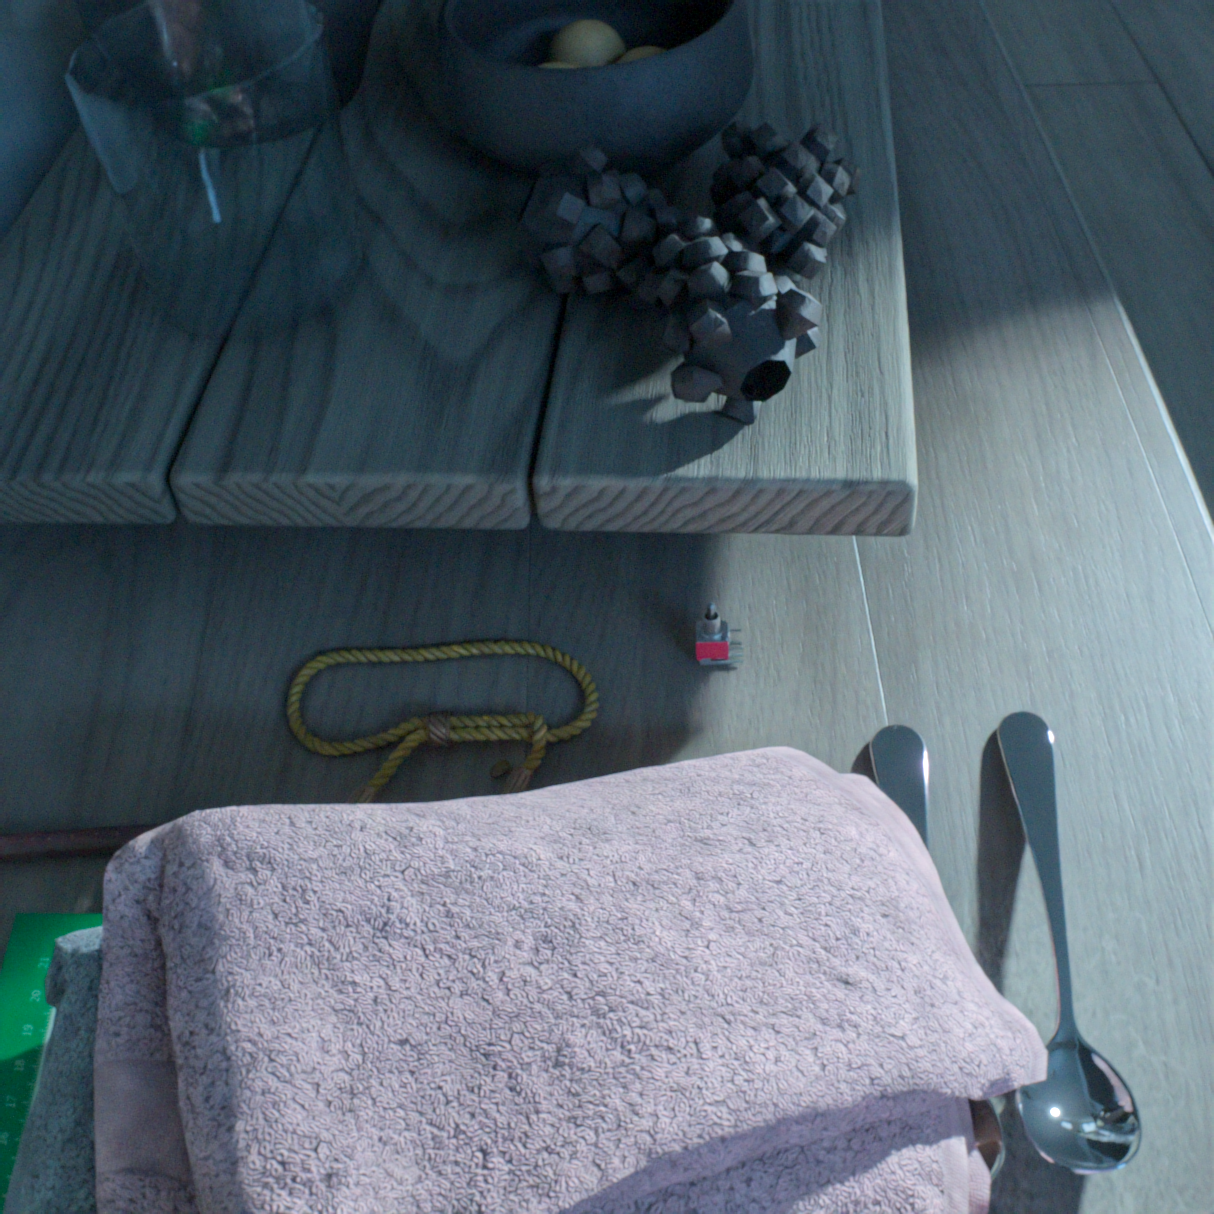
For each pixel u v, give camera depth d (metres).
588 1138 0.270
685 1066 0.282
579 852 0.329
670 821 0.344
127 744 0.432
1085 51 1.745
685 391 0.408
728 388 0.414
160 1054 0.306
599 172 0.454
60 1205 0.296
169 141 0.574
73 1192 0.298
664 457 0.427
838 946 0.314
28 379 0.478
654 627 0.446
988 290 0.541
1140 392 0.498
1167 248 1.466
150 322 0.493
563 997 0.294
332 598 0.464
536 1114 0.276
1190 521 0.457
